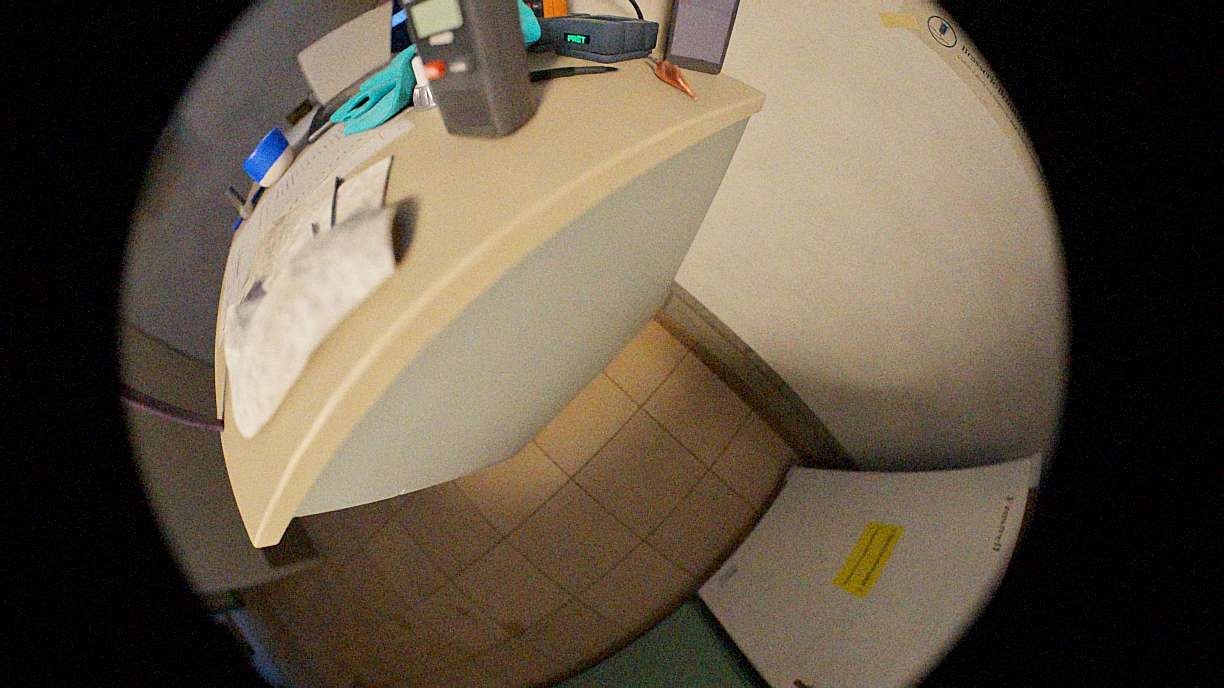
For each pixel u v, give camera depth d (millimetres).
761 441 757
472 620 527
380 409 129
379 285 101
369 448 140
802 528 434
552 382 426
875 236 213
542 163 126
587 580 614
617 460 749
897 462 339
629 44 180
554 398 537
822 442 580
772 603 308
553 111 148
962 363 142
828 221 263
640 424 785
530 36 189
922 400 237
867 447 422
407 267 104
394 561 582
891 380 294
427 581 570
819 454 625
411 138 147
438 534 644
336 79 268
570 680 372
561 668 460
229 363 60
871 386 344
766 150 265
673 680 245
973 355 118
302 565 370
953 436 172
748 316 539
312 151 173
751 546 534
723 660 235
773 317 479
